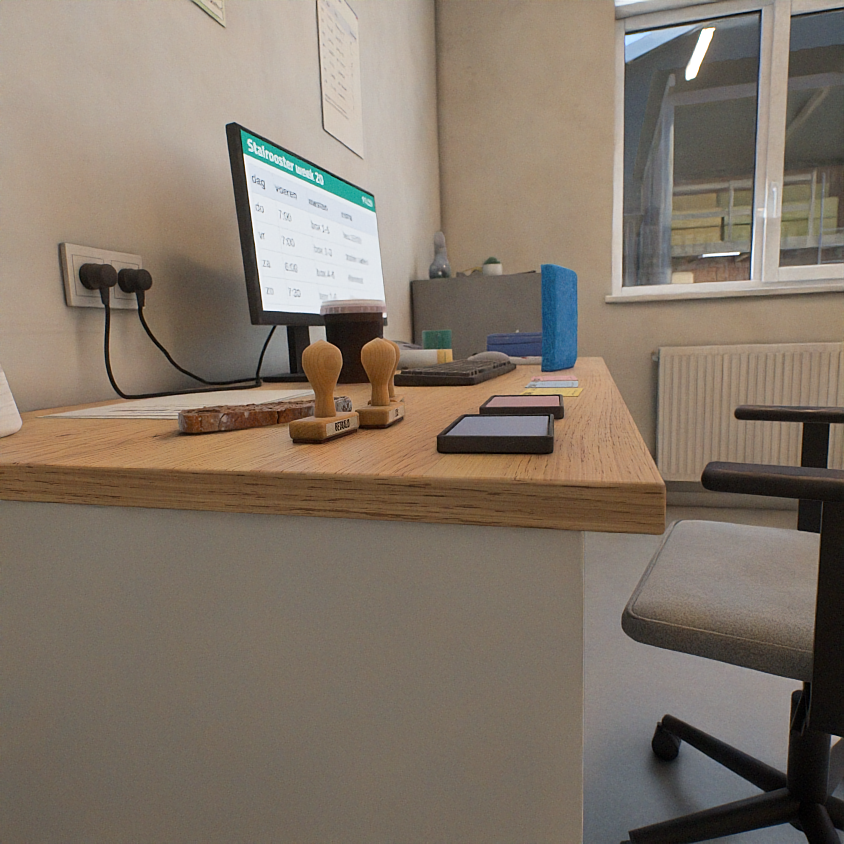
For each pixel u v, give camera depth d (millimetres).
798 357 2478
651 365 2738
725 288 2785
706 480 623
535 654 339
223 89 1181
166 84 1022
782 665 676
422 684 361
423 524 346
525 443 379
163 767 427
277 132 1385
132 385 949
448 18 2762
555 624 333
